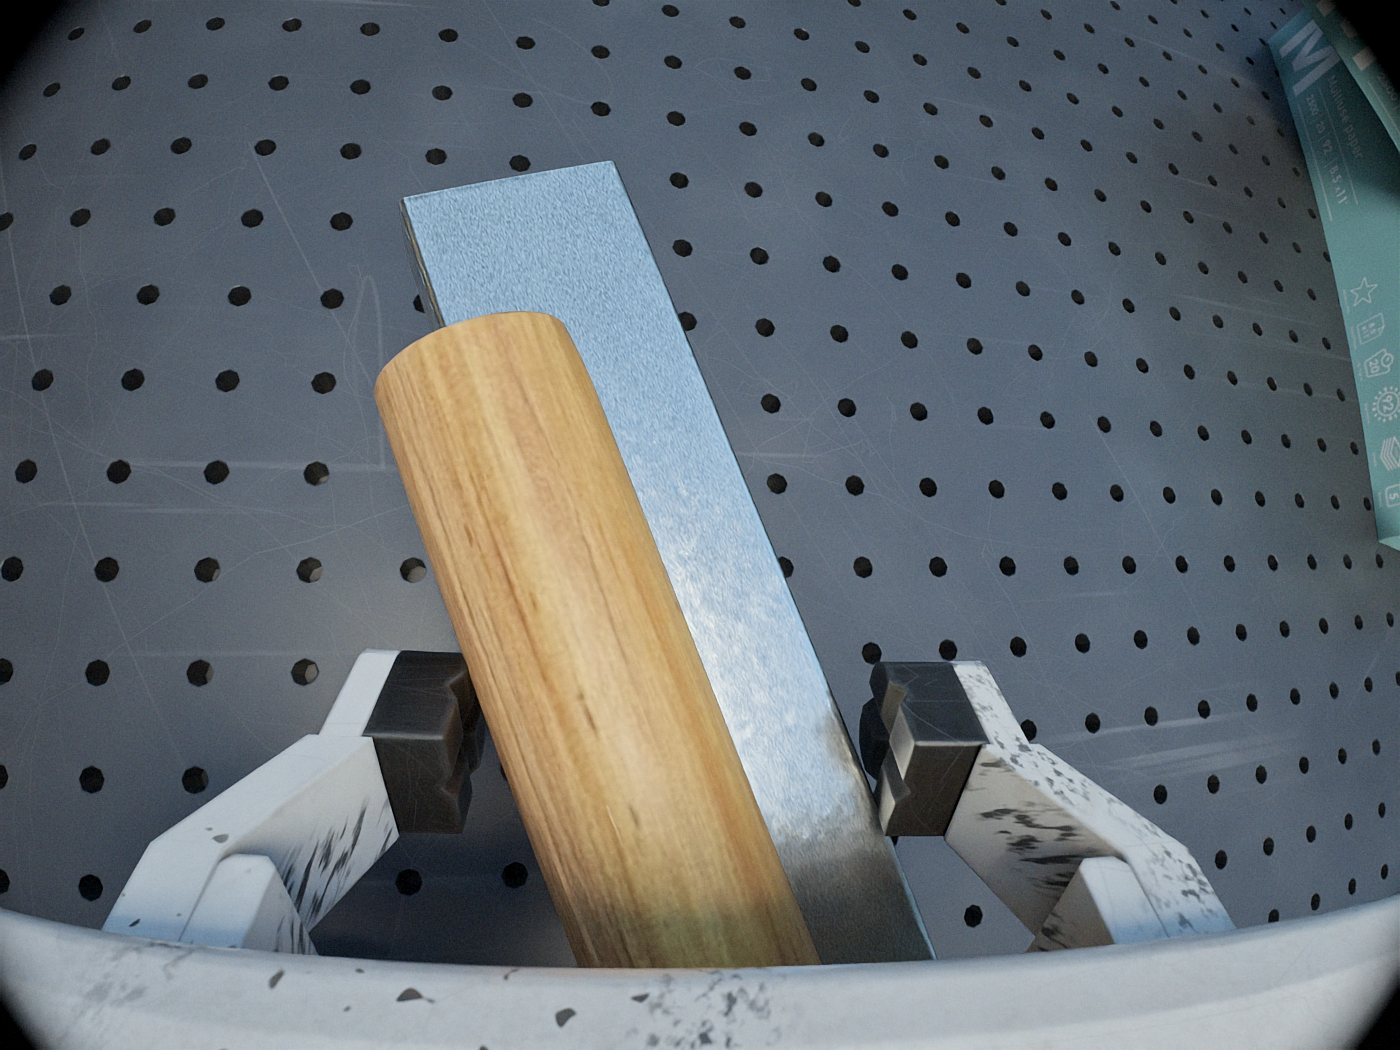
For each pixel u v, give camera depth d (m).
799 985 0.051
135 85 0.190
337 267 0.193
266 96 0.199
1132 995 0.050
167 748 0.158
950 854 0.198
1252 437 0.264
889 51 0.263
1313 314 0.294
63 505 0.163
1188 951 0.054
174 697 0.161
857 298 0.232
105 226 0.179
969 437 0.230
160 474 0.170
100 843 0.149
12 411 0.164
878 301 0.233
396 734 0.080
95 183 0.181
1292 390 0.278
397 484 0.184
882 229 0.241
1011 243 0.254
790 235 0.231
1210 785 0.229
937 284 0.241
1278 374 0.277
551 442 0.088
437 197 0.098
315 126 0.200
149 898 0.059
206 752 0.160
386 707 0.084
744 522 0.100
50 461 0.164
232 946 0.056
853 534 0.212
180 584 0.166
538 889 0.171
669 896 0.080
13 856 0.143
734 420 0.211
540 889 0.171
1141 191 0.281
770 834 0.092
